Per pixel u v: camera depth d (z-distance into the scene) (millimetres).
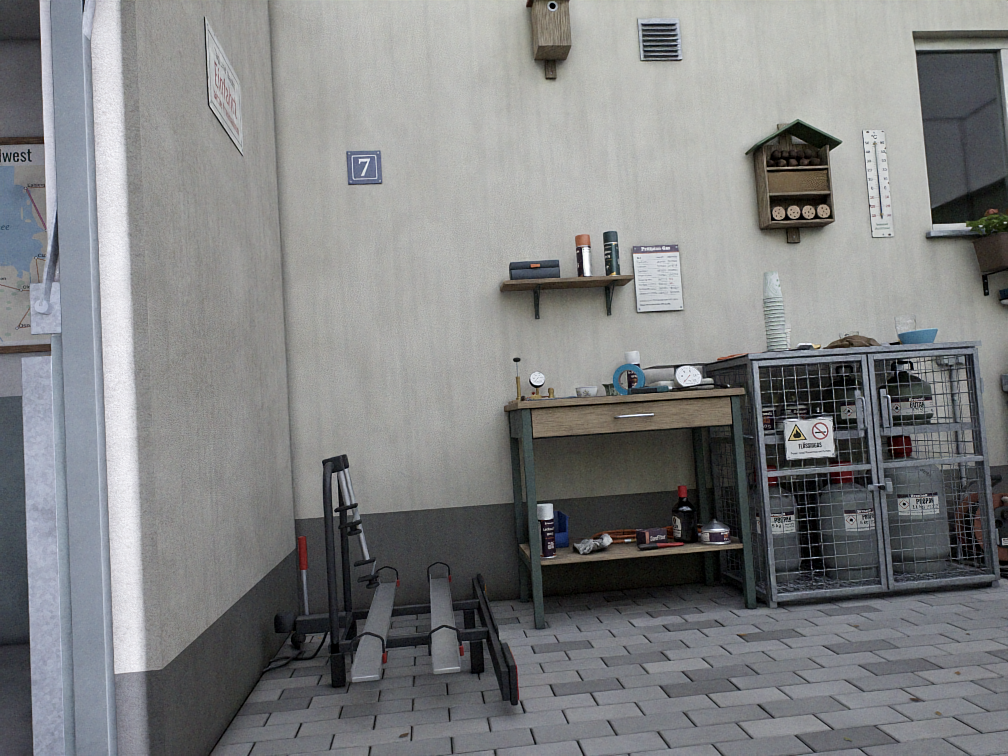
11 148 3198
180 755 1668
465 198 3393
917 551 3075
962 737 1693
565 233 3430
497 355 3365
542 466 3356
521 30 3466
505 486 3334
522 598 3233
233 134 2507
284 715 2097
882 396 2958
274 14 3354
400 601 3258
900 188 3610
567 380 3390
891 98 3634
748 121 3552
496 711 2026
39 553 1582
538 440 3361
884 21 3654
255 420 2599
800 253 3539
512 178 3420
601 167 3466
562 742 1803
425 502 3294
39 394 1600
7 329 3153
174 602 1688
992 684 1989
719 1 3573
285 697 2245
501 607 3175
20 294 3167
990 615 2603
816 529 3467
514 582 3313
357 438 3281
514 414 3102
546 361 3386
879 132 3612
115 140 1644
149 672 1586
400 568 3266
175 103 1913
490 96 3432
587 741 1799
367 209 3345
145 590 1595
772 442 2934
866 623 2608
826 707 1908
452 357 3344
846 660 2245
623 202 3466
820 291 3538
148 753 1576
